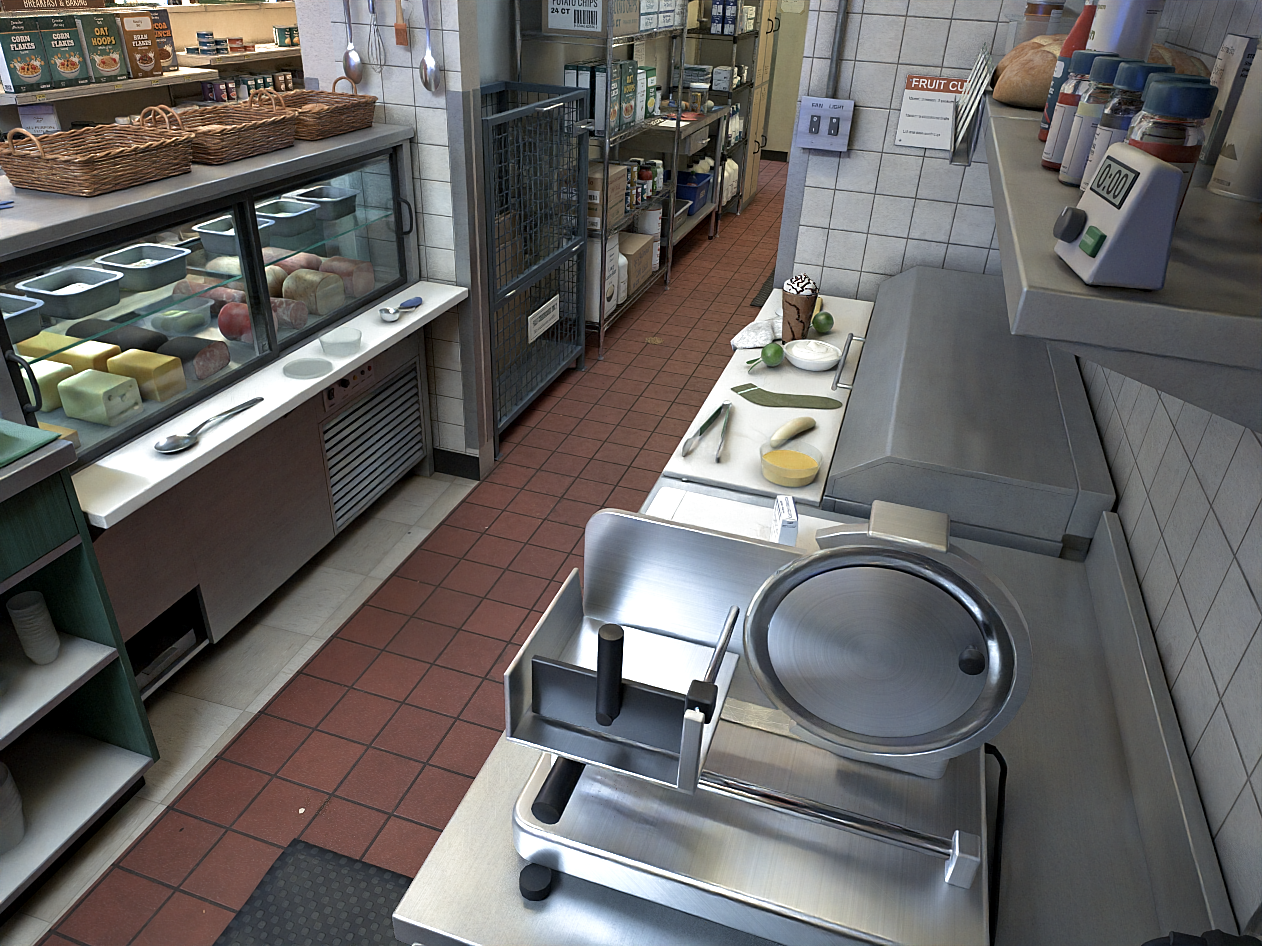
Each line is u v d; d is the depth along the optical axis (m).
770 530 1.445
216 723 2.228
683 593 0.891
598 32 3.691
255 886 1.847
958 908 0.808
